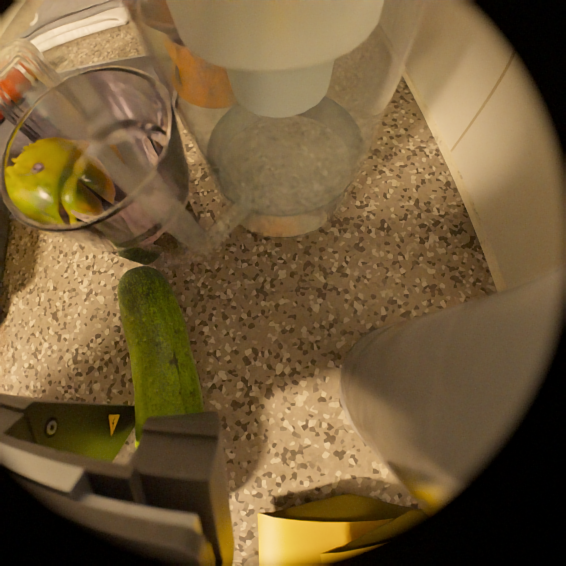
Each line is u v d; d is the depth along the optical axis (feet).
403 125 0.797
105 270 0.768
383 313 0.630
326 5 0.251
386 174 0.749
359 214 0.721
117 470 0.222
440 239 0.668
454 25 0.582
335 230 0.715
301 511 0.485
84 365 0.683
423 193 0.716
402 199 0.718
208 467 0.238
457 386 0.177
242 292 0.693
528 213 0.500
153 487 0.234
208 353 0.654
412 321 0.385
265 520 0.488
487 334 0.176
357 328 0.628
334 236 0.710
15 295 0.783
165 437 0.274
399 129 0.794
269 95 0.417
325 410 0.579
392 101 0.833
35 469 0.211
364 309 0.639
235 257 0.728
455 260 0.645
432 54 0.707
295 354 0.627
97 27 1.179
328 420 0.571
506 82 0.481
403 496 0.493
